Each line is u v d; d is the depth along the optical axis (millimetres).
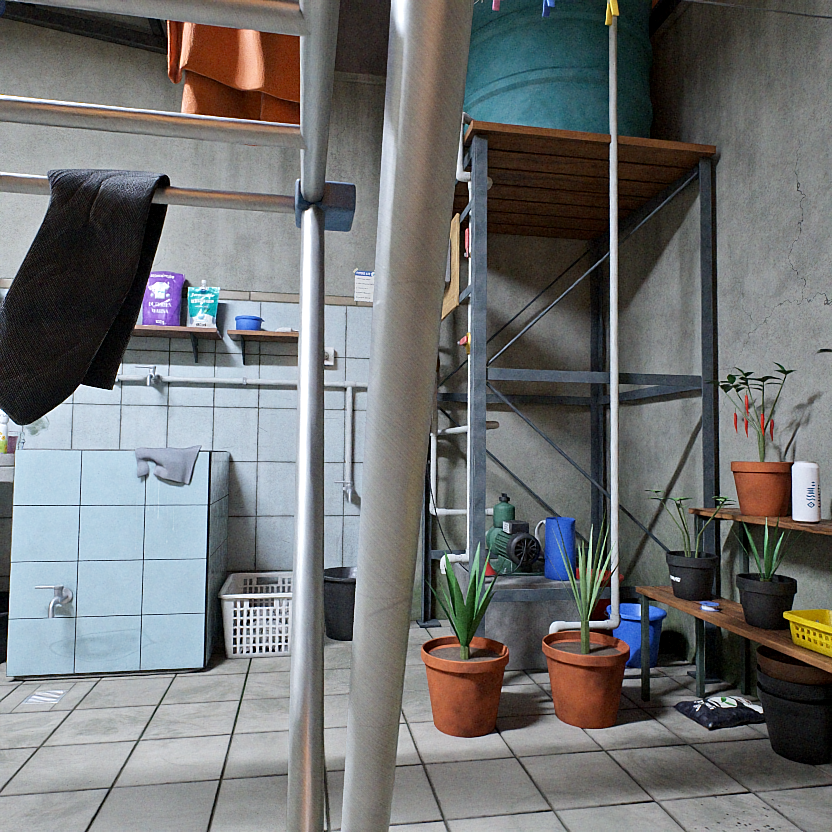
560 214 2894
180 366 2877
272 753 1666
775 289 2037
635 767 1612
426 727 1835
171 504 2268
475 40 2450
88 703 1988
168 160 2908
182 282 2814
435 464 2928
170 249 2892
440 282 162
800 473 1699
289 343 2966
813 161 1894
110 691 2088
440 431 3036
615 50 2238
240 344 2927
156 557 2251
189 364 2884
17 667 2158
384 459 178
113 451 2242
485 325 2149
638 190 2624
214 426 2891
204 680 2195
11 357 492
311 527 390
